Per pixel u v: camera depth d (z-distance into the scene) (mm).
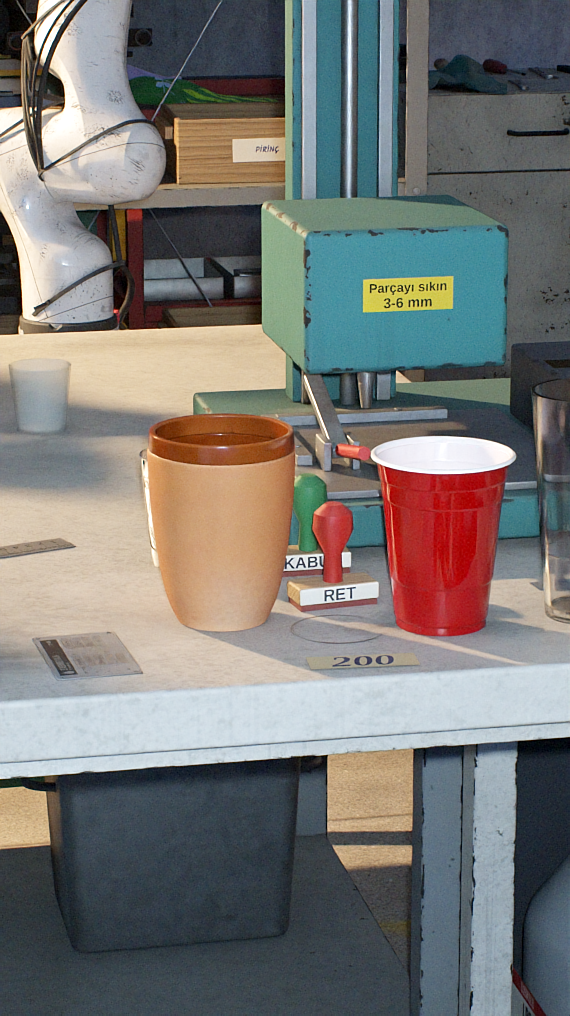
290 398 2225
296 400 2218
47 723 1609
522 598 1808
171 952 2796
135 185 3081
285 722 1641
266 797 2774
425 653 1691
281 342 2073
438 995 2544
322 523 1773
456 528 1698
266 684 1634
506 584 1840
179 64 7696
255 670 1659
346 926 2859
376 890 3456
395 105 2171
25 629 1742
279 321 2076
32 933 2843
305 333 1988
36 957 2784
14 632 1735
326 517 1771
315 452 2021
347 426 2106
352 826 3672
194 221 7823
